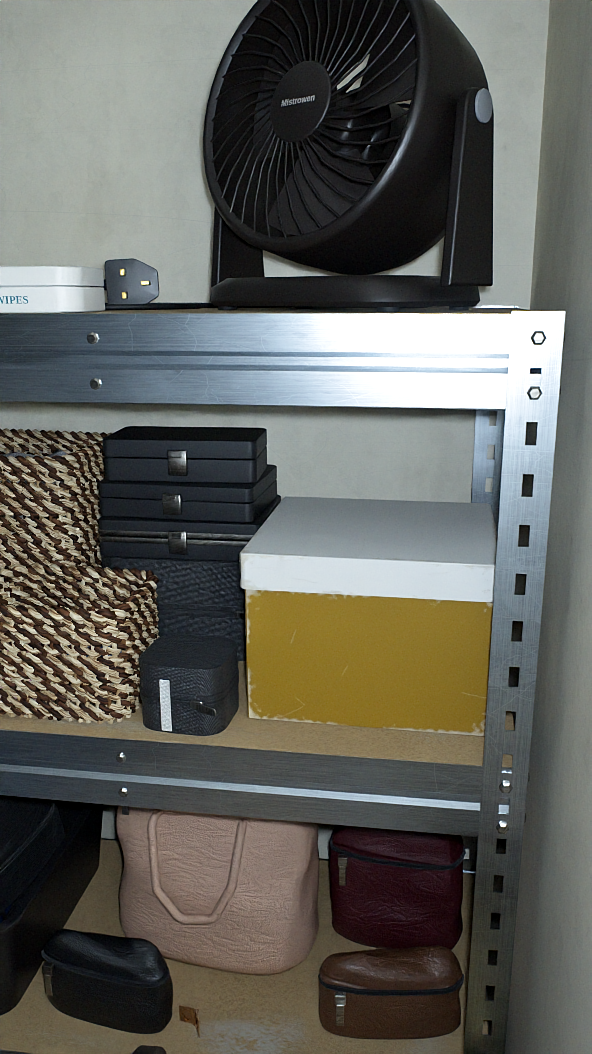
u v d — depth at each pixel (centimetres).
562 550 67.0
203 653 73.8
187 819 90.6
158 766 72.2
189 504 84.6
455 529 78.1
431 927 94.9
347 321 59.9
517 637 94.6
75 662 72.7
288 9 71.6
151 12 91.9
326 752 69.9
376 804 70.1
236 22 91.0
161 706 72.2
